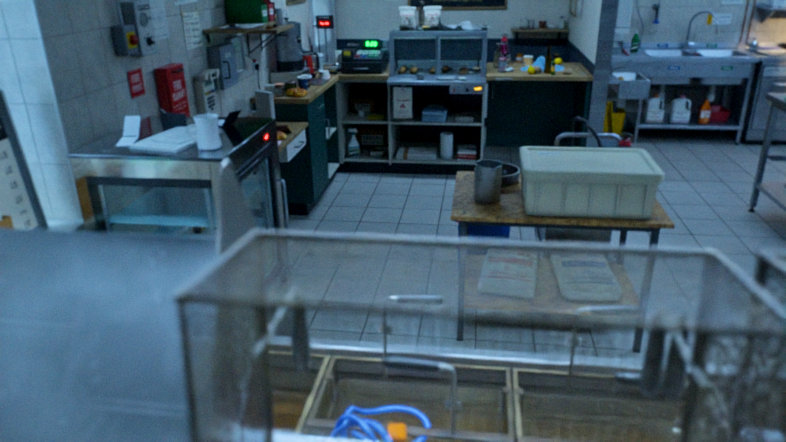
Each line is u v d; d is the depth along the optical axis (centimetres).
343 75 539.3
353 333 329.4
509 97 592.1
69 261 89.2
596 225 281.2
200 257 86.9
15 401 83.2
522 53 680.3
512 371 154.2
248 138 245.8
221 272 60.5
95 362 83.7
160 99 325.8
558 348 51.0
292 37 485.5
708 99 648.8
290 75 492.1
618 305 53.1
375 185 546.4
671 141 657.5
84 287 87.5
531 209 286.5
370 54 542.6
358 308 52.5
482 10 682.0
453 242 70.6
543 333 325.9
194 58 365.6
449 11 687.3
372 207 498.1
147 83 315.2
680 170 568.4
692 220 460.8
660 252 66.5
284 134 406.4
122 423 80.5
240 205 77.6
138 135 248.7
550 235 366.4
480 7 679.4
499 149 642.2
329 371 155.5
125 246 88.9
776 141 636.5
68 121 255.8
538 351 311.1
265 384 79.4
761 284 66.8
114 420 80.8
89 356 84.1
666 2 652.7
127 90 297.6
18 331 86.5
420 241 71.1
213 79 387.8
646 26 664.4
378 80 541.6
